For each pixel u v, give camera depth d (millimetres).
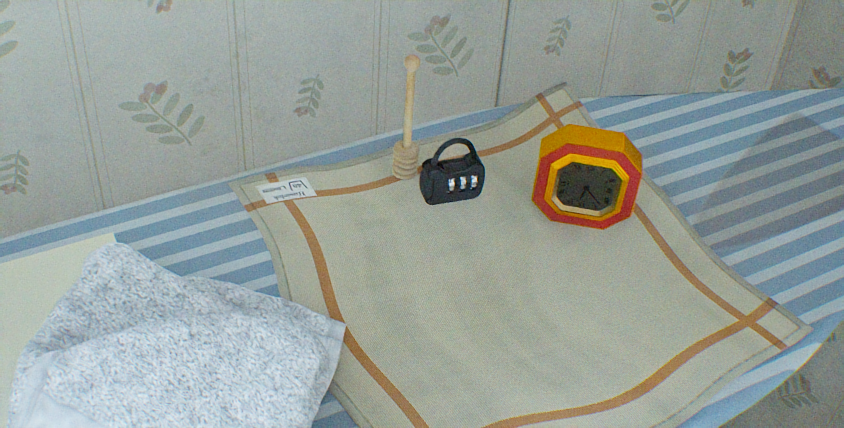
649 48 1044
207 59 823
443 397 636
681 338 673
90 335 622
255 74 853
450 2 893
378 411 627
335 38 865
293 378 571
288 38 844
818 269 723
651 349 666
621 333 677
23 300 693
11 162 804
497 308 694
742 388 640
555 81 1015
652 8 1008
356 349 665
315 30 851
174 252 733
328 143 938
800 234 752
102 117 815
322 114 913
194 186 790
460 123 853
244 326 593
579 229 754
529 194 784
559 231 753
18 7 722
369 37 880
